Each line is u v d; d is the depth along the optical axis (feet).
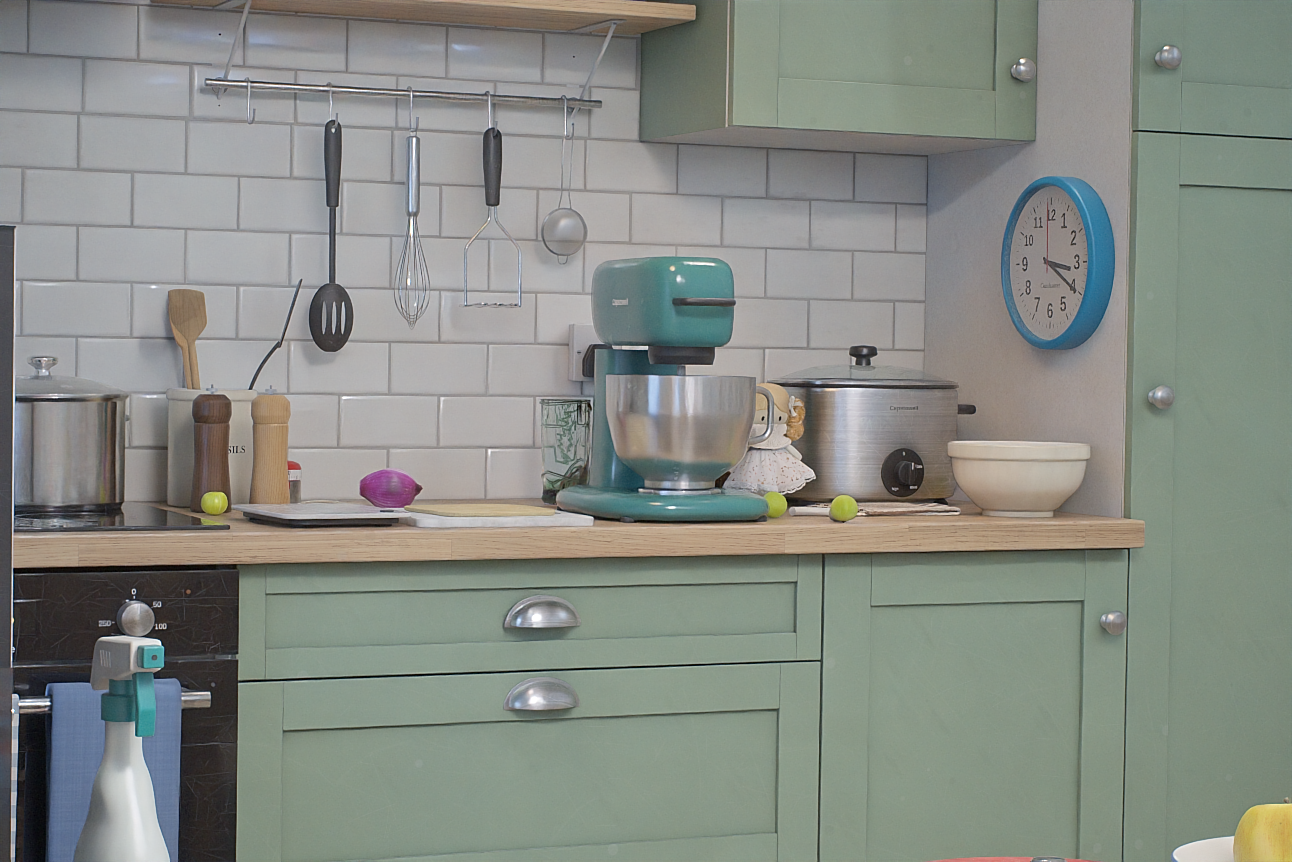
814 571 11.854
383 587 11.059
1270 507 12.852
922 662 12.116
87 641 10.484
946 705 12.173
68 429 11.467
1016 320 13.172
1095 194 12.727
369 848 11.098
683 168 13.614
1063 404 13.009
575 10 12.596
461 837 11.258
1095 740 12.467
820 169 13.926
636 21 12.925
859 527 11.787
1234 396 12.749
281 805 10.916
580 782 11.467
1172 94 12.522
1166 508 12.584
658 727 11.605
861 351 13.318
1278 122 12.767
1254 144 12.716
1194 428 12.664
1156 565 12.572
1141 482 12.524
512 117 13.237
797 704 11.841
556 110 13.330
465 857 11.241
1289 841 5.292
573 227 13.387
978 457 12.360
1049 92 13.128
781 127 12.672
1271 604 12.873
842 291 14.000
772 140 13.363
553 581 11.359
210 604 10.675
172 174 12.576
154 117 12.533
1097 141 12.750
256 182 12.732
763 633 11.779
